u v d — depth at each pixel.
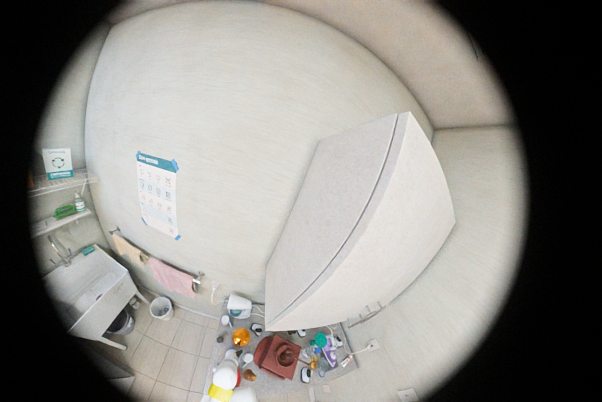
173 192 0.377
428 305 0.193
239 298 0.523
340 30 0.187
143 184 0.345
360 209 0.135
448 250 0.220
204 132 0.322
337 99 0.314
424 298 0.231
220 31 0.175
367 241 0.125
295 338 0.476
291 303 0.202
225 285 0.594
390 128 0.101
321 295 0.164
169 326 0.532
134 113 0.233
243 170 0.380
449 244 0.224
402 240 0.142
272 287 0.349
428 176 0.103
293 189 0.416
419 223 0.136
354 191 0.155
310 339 0.475
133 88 0.187
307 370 0.260
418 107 0.306
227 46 0.211
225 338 0.375
